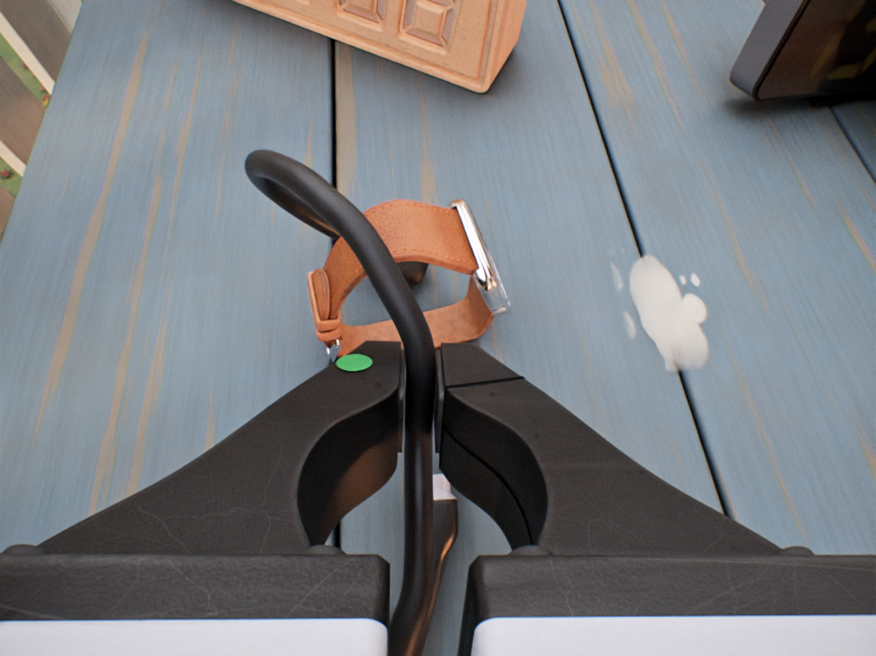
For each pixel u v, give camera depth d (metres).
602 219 0.221
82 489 0.159
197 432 0.169
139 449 0.165
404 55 0.254
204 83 0.242
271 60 0.252
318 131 0.233
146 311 0.187
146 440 0.167
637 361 0.192
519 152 0.236
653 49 0.277
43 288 0.189
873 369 0.197
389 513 0.162
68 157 0.217
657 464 0.175
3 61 0.553
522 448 0.076
